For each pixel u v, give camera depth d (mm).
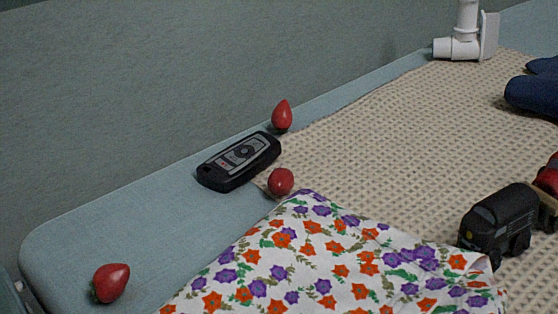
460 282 433
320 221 473
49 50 575
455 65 749
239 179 567
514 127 631
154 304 462
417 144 617
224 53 699
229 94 724
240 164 574
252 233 452
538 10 872
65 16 573
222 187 562
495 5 1006
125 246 515
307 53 781
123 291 474
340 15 794
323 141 627
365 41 842
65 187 634
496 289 423
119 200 565
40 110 589
